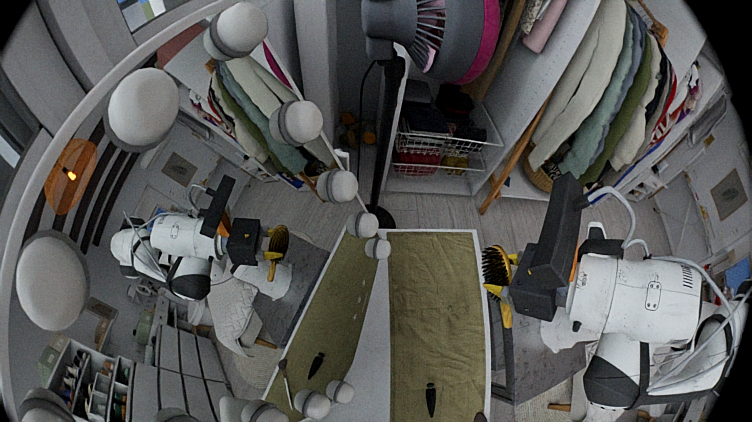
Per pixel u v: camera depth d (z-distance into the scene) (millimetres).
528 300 208
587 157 492
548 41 430
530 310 217
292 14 537
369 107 1373
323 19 490
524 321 530
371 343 448
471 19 197
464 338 449
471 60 259
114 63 89
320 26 510
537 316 213
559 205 151
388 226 1126
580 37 291
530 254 232
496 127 917
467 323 464
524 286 210
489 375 408
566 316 436
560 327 442
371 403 391
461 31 216
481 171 1110
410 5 230
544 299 184
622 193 1318
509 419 719
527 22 383
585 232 1179
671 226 1110
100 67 69
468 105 974
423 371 421
